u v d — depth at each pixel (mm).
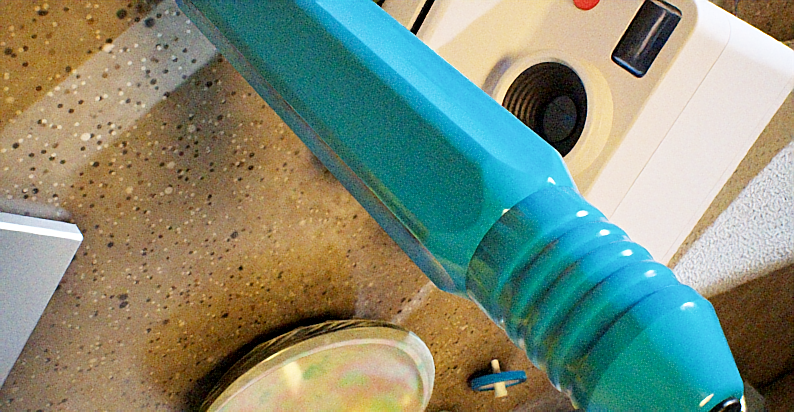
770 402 873
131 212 314
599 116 284
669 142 303
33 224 286
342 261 397
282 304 390
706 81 293
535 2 310
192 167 317
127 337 348
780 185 573
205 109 306
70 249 297
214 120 311
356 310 424
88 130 285
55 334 327
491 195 159
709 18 277
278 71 199
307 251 379
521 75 305
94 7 262
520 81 307
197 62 293
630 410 140
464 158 163
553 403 622
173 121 301
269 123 326
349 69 187
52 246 292
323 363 426
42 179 286
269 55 202
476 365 525
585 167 294
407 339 401
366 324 389
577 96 299
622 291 144
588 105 284
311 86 192
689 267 563
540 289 150
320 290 400
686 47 276
